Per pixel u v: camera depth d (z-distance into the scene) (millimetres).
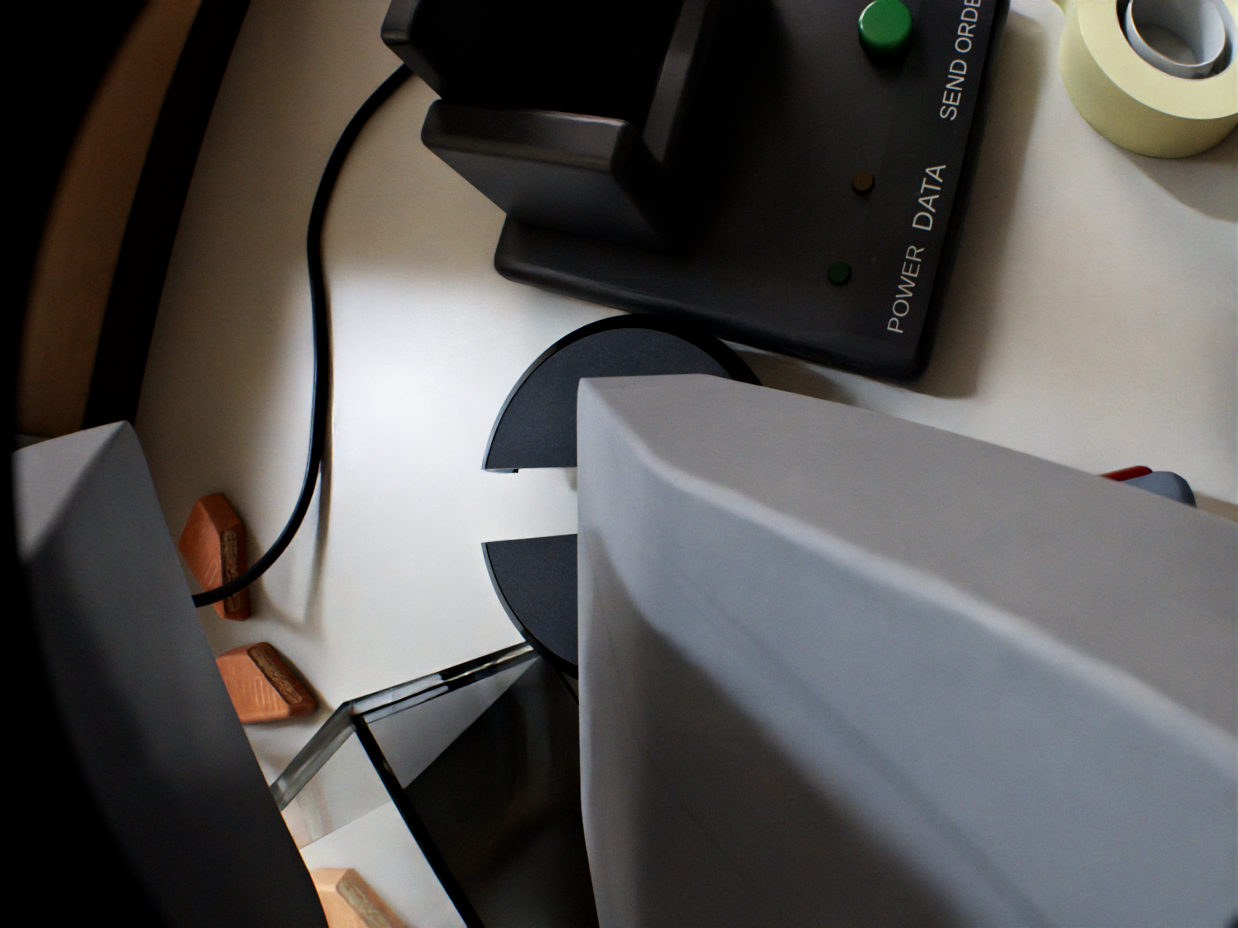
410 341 210
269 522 222
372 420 212
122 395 264
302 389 223
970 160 149
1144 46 135
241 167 249
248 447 229
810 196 158
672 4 175
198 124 273
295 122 240
